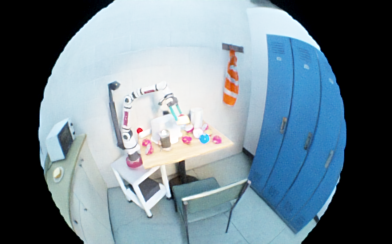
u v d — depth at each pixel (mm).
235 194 812
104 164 1469
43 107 478
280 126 1091
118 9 671
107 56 991
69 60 707
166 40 1173
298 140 911
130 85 1251
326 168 578
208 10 1108
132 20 887
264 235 977
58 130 689
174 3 927
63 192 439
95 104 1155
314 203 637
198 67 1454
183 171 1554
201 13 1113
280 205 1129
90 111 1154
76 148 903
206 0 998
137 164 1148
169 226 1224
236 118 2009
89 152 1216
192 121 1447
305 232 614
